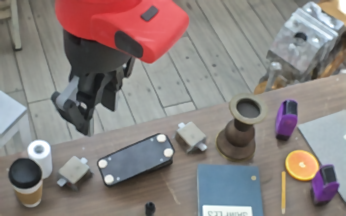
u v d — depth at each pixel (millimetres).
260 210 1087
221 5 2895
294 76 2058
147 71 2537
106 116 2349
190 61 2609
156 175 1142
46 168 1081
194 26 2766
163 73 2540
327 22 2065
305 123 1268
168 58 2604
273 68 1964
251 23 2833
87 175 1110
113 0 477
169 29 502
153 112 2391
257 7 2923
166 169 1154
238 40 2739
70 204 1074
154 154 1101
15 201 1061
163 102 2432
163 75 2532
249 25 2821
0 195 1064
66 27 512
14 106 1237
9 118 1214
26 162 999
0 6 2431
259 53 2698
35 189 998
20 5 2730
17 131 1266
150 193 1113
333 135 1255
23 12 2699
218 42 2713
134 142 1188
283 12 2925
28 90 2387
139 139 1194
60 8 502
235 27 2797
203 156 1185
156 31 495
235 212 1079
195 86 2513
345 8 2311
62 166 1127
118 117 2353
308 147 1232
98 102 610
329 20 2073
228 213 1075
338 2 2330
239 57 2663
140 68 2544
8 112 1224
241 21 2833
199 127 1233
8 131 1215
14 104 1240
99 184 1112
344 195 1152
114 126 2321
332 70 2406
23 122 1255
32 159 1003
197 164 1170
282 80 2124
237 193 1107
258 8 2919
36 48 2551
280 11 2927
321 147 1228
